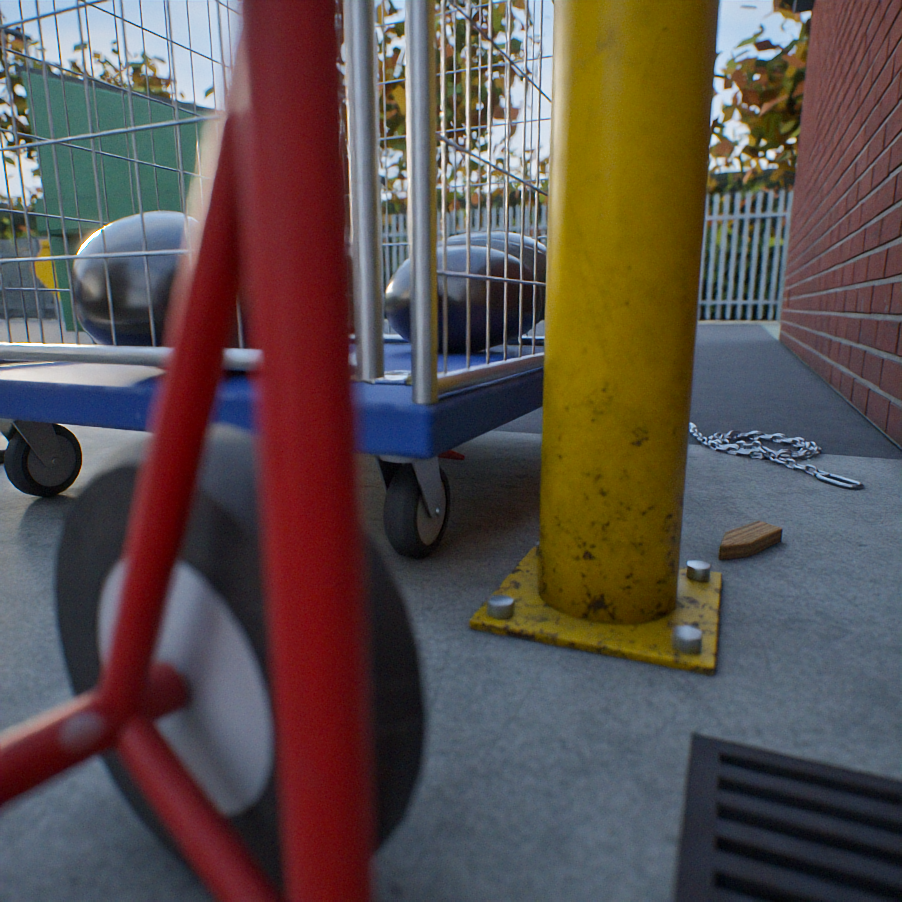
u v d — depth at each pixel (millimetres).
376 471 1033
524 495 897
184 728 270
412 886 291
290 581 163
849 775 360
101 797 345
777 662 473
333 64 142
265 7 135
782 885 291
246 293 689
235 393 597
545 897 285
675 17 424
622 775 359
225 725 253
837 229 2245
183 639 258
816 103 3518
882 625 527
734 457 1119
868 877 296
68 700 430
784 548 696
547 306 515
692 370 502
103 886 291
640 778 357
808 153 3770
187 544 244
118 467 260
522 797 343
